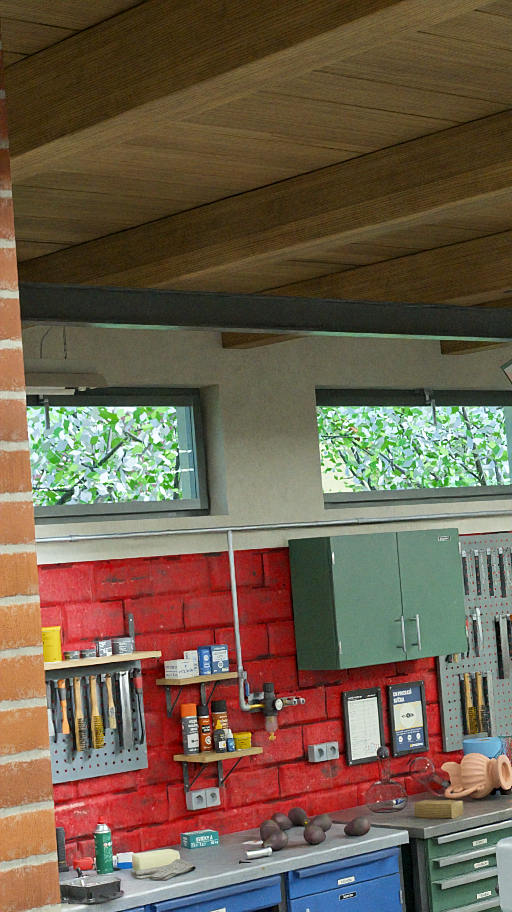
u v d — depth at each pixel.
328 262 6.637
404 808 7.495
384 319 6.376
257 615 7.415
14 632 2.544
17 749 2.530
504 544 8.442
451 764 7.697
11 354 2.583
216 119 4.343
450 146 4.604
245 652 7.355
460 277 6.391
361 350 7.955
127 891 6.067
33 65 3.668
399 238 6.231
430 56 3.918
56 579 6.763
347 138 4.648
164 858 6.435
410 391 8.331
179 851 6.824
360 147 4.764
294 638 7.541
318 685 7.623
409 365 8.153
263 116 4.350
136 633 6.995
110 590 6.928
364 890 6.748
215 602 7.274
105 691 6.835
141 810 6.929
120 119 3.475
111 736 6.835
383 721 7.845
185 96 3.339
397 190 4.752
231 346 7.367
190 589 7.191
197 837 6.873
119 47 3.443
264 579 7.478
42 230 5.595
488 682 8.234
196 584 7.215
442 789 7.983
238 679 7.231
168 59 3.329
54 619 6.741
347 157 4.871
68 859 6.684
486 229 6.183
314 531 7.665
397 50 3.851
